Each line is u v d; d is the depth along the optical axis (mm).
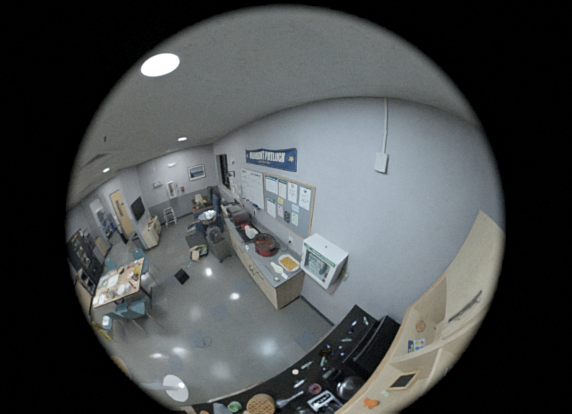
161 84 171
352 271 1090
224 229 3868
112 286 761
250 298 2080
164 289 1856
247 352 1254
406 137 430
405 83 175
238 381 818
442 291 318
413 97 236
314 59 243
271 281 1457
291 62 280
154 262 2394
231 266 2684
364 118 574
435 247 453
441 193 368
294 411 259
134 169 2245
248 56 215
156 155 2500
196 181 4319
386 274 803
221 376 828
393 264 741
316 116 834
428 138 320
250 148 1838
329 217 1135
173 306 1615
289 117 1042
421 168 432
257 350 1301
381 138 558
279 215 1776
